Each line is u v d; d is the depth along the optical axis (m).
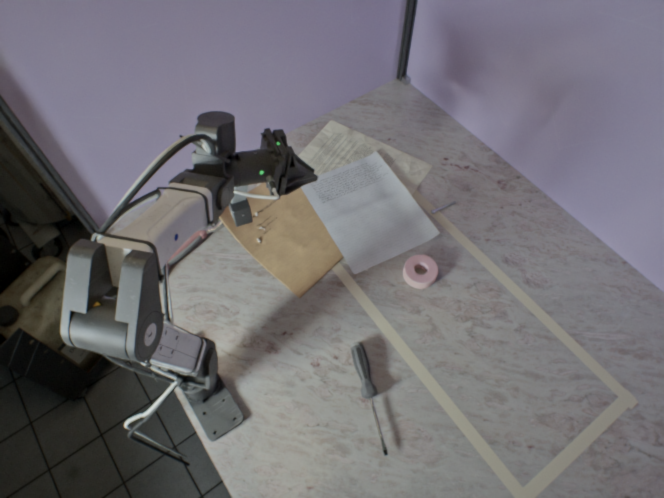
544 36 0.882
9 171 1.611
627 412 0.824
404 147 1.169
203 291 0.965
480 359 0.880
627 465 0.778
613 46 0.782
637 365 0.868
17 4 0.656
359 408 0.836
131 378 1.754
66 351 1.521
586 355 0.880
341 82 1.187
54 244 1.979
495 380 0.859
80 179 0.930
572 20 0.819
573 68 0.866
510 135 1.086
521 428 0.813
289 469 0.785
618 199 0.929
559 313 0.927
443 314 0.930
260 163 0.758
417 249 1.011
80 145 0.876
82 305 0.495
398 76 1.297
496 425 0.817
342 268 0.988
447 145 1.171
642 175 0.858
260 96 1.059
